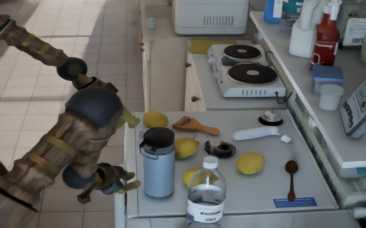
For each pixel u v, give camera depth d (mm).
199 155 1702
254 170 1583
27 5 5303
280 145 1763
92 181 1193
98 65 4054
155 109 2824
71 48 4334
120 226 1658
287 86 2037
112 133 1058
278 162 1676
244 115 1932
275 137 1806
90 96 941
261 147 1750
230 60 2150
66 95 3620
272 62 2229
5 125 3259
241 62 2167
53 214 2548
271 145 1762
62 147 910
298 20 1353
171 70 2674
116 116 961
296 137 1808
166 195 1489
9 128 3229
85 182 1178
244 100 2028
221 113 1940
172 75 2694
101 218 2535
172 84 2729
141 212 1451
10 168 2867
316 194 1536
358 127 995
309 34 1318
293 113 1964
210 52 2340
